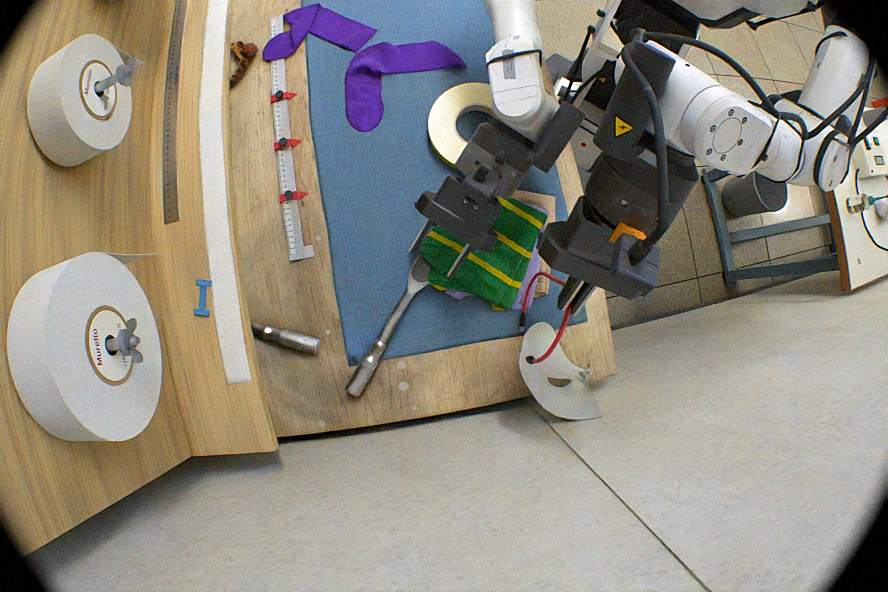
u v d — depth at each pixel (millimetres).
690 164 322
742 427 388
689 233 1542
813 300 919
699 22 488
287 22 749
